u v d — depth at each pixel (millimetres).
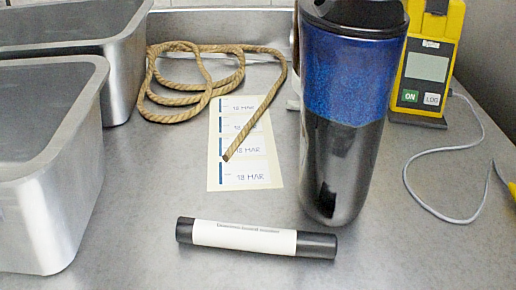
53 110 362
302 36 268
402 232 322
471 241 309
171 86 520
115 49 401
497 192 359
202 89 517
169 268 293
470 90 613
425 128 454
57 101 358
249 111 476
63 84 352
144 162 398
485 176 380
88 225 325
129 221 331
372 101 260
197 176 381
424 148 421
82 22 524
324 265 297
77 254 298
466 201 350
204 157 406
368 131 273
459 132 448
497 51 531
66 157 268
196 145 423
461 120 471
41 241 255
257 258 303
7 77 346
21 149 379
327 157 288
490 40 548
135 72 471
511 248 300
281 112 479
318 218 322
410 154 412
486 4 554
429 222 330
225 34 626
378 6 226
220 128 446
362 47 236
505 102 515
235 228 302
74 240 288
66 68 345
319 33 247
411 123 458
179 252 306
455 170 389
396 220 333
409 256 300
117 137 433
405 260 297
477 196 355
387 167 394
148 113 458
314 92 273
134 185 369
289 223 333
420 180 377
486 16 556
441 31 415
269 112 479
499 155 410
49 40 531
